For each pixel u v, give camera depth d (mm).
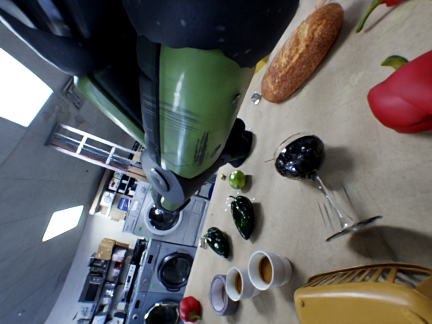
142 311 1464
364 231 150
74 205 2750
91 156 2904
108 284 3575
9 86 1052
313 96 305
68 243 2858
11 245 1528
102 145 3262
